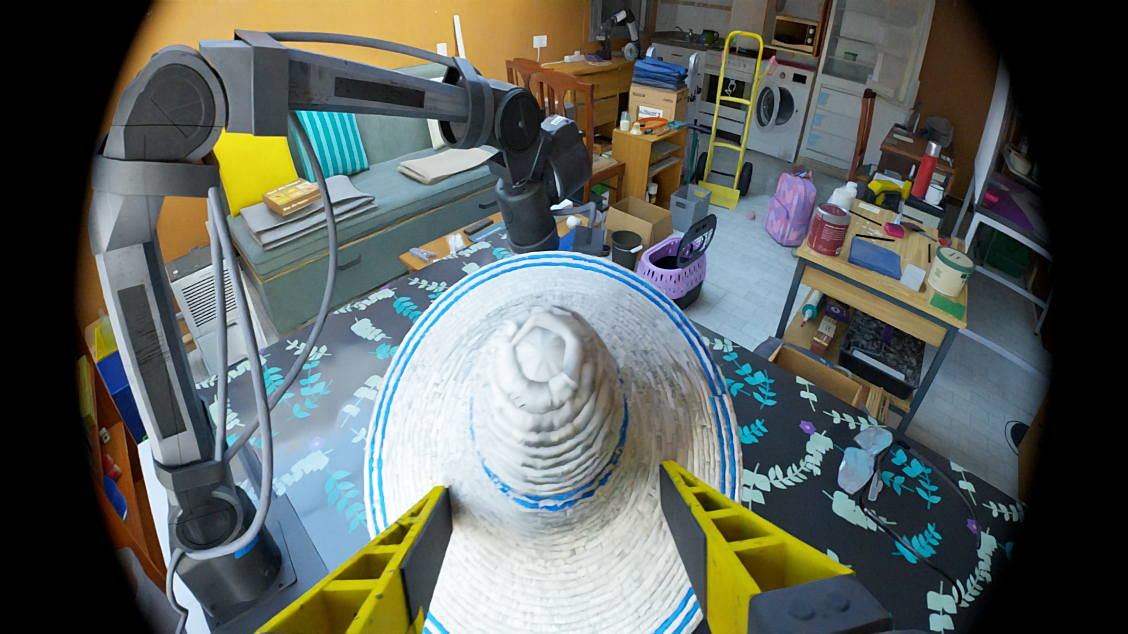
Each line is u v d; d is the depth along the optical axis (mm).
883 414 1212
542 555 128
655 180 3541
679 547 123
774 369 725
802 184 2919
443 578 157
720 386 206
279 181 2332
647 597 155
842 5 3957
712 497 117
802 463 582
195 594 351
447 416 153
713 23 5170
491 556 139
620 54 4535
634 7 4994
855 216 1639
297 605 83
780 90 4763
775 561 91
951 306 1177
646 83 3309
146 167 214
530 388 62
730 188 3711
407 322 790
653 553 151
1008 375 2114
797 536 501
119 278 236
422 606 108
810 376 1129
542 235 480
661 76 3216
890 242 1482
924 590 440
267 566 399
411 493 165
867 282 1286
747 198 3790
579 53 4187
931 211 2168
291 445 575
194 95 222
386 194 2528
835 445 605
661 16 5202
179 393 289
